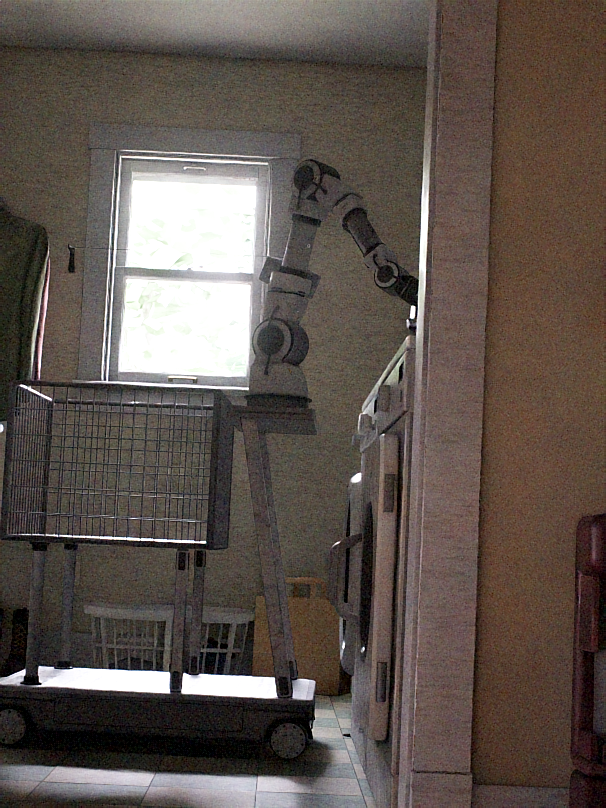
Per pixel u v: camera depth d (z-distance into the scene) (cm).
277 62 583.4
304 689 385.6
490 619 248.4
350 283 576.0
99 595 563.5
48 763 341.9
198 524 566.6
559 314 253.2
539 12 258.0
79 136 579.4
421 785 243.3
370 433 361.8
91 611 521.5
